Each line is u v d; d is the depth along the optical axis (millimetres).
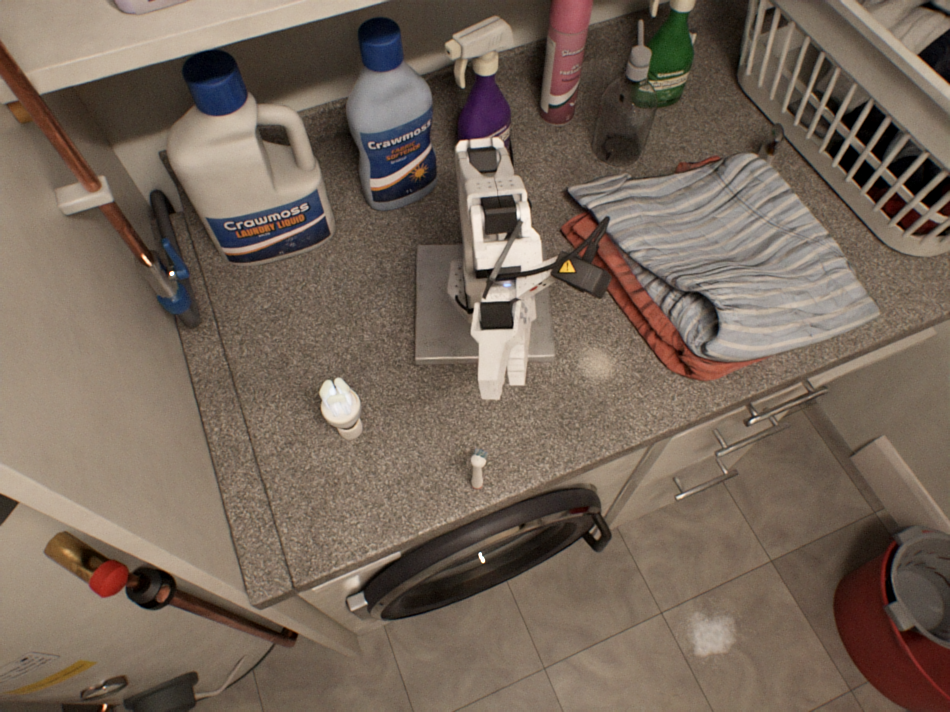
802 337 829
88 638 887
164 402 723
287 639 1453
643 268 906
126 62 586
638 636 1574
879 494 1712
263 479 818
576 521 1169
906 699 1440
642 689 1524
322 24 916
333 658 1555
